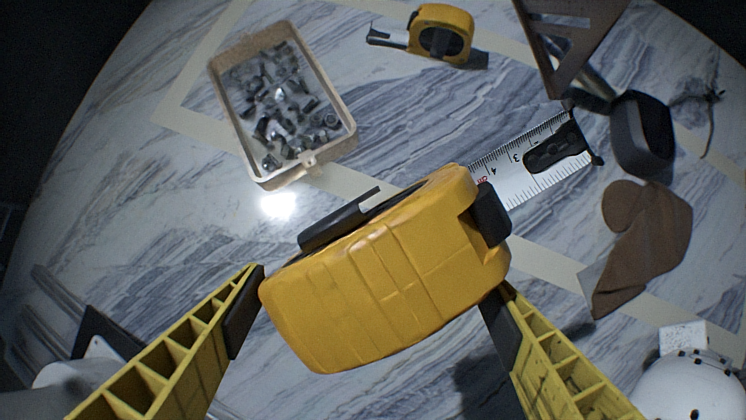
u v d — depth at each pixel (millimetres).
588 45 290
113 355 312
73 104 1372
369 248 78
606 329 317
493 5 422
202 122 404
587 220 347
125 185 392
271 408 323
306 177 377
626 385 300
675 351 166
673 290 319
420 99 392
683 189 345
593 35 278
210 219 374
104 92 433
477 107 385
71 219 388
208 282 357
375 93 397
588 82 386
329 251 81
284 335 90
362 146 382
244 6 447
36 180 1290
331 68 409
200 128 402
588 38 287
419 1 429
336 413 318
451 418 310
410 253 78
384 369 326
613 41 401
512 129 376
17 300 366
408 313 79
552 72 387
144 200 385
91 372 256
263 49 405
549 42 403
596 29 270
